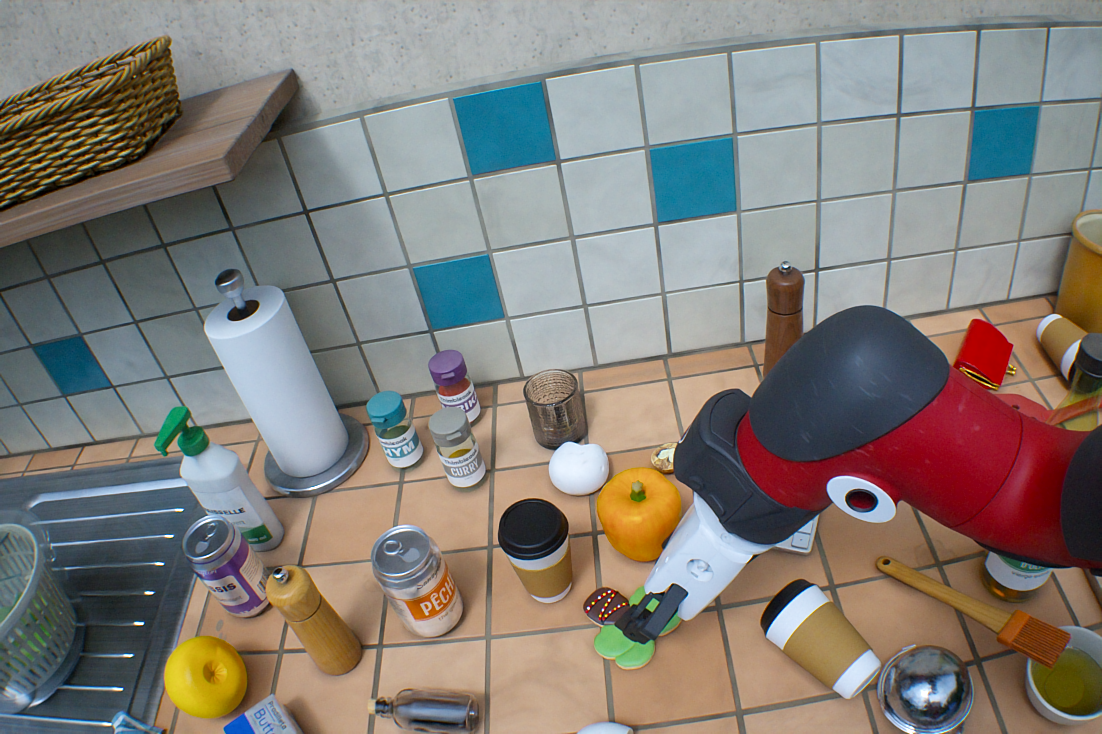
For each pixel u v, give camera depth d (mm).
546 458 898
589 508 828
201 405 1032
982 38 728
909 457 395
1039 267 922
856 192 853
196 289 909
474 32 757
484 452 923
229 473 776
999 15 736
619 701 645
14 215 609
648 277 923
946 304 959
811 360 413
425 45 764
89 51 733
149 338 955
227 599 747
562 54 776
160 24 724
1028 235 890
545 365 1004
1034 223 879
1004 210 867
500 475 889
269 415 856
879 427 389
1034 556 374
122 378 997
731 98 782
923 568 685
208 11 721
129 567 869
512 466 899
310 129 789
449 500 873
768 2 740
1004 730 540
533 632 720
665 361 996
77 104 567
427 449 945
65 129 587
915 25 733
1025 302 950
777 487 455
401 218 862
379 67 776
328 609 678
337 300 929
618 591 729
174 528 912
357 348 977
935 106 782
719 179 842
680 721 621
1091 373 472
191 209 839
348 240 877
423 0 733
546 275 917
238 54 755
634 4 742
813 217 874
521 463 898
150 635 780
